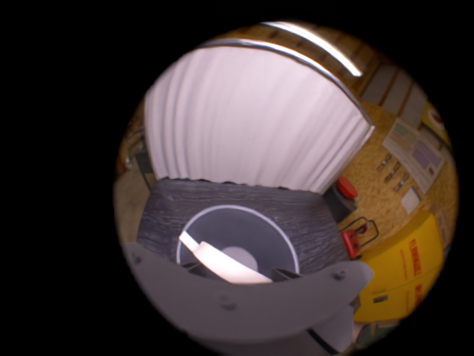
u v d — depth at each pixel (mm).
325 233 697
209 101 213
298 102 350
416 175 393
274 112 376
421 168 301
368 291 427
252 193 662
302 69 185
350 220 1341
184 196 398
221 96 222
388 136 687
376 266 508
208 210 210
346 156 715
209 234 253
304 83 256
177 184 399
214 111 270
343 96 309
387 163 806
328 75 193
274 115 387
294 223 650
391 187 775
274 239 287
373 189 1036
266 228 287
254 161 572
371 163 1046
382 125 721
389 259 410
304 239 598
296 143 539
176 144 264
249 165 592
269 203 671
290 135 495
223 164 512
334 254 597
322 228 718
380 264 477
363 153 1150
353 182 1346
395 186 698
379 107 621
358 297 344
